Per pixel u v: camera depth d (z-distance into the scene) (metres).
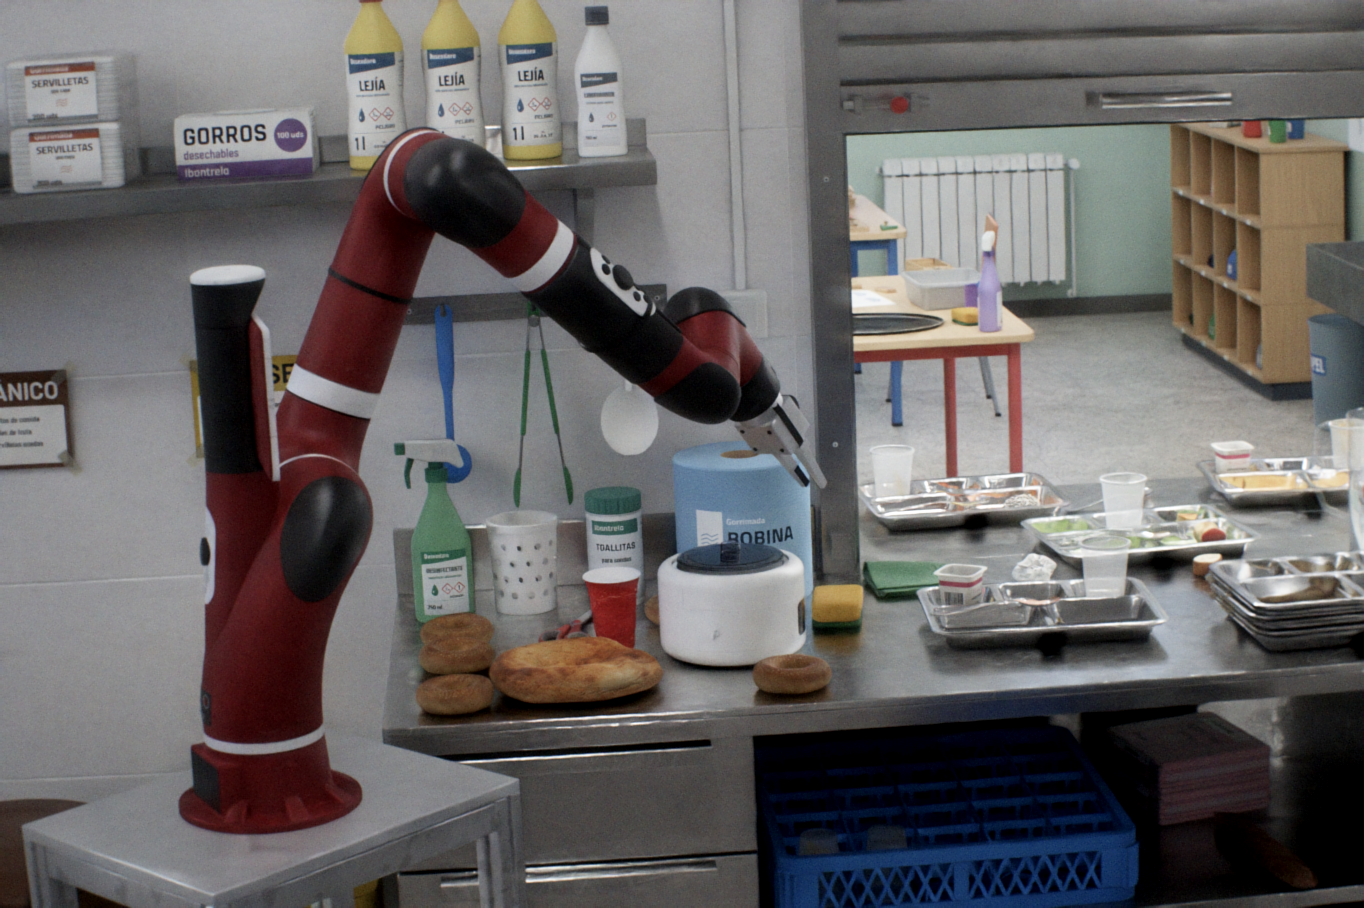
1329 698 4.163
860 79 3.919
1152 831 3.879
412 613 3.937
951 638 3.617
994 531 4.277
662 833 3.474
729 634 3.570
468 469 3.976
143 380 3.974
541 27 3.766
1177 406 9.762
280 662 2.888
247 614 2.886
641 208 3.975
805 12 3.882
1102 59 3.938
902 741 4.055
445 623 3.773
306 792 2.939
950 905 3.598
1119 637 3.623
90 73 3.670
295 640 2.888
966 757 4.138
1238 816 3.838
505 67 3.780
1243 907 3.603
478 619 3.761
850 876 3.670
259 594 2.881
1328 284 8.606
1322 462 4.561
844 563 4.057
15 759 4.081
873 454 4.439
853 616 3.752
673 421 4.045
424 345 3.994
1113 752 4.025
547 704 3.466
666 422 4.044
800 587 3.622
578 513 4.063
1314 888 3.612
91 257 3.930
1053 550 4.136
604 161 3.729
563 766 3.410
